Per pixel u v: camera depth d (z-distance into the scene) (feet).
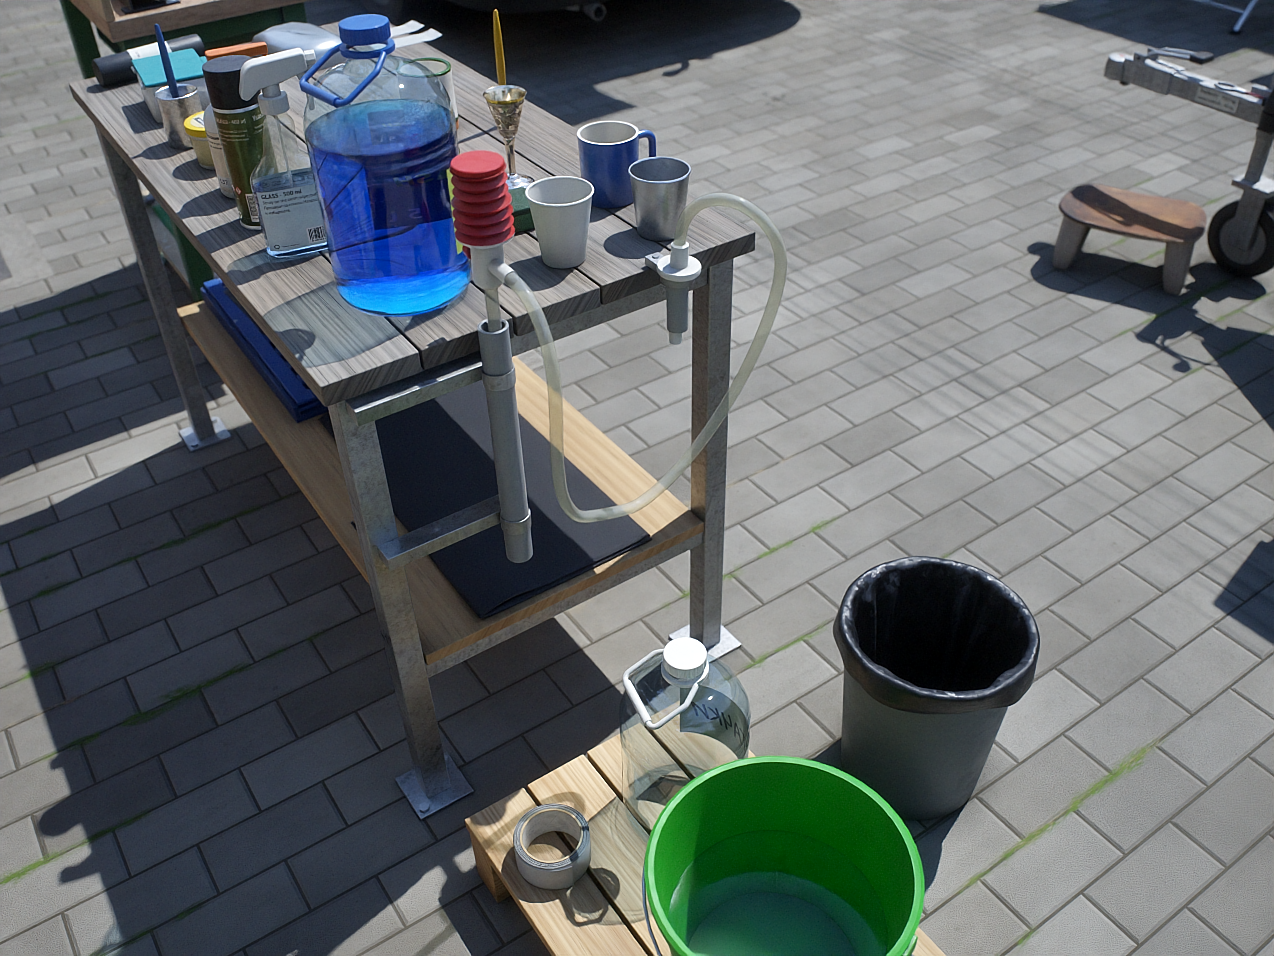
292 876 5.335
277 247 4.679
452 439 6.317
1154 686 6.091
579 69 13.837
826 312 9.209
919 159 11.514
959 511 7.257
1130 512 7.204
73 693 6.250
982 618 5.343
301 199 4.591
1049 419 8.001
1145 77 9.252
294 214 4.616
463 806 5.622
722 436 5.481
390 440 6.298
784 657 6.334
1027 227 10.296
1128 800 5.535
